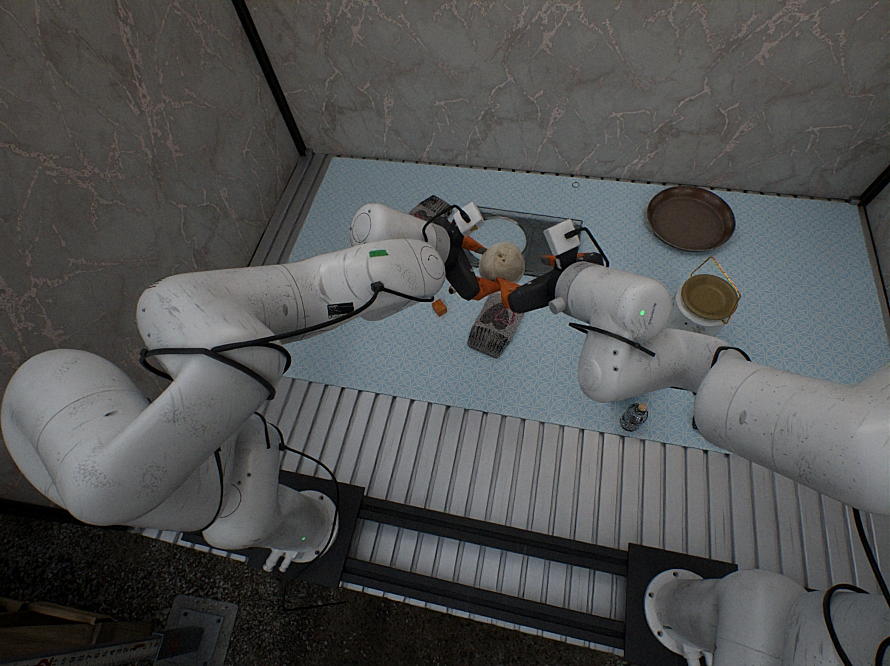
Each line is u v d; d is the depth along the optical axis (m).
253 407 0.403
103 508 0.339
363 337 1.111
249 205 1.214
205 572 1.610
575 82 1.060
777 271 1.096
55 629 1.242
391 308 0.609
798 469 0.351
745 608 0.519
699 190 1.193
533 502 0.925
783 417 0.359
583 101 1.097
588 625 0.785
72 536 1.705
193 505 0.511
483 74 1.089
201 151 1.018
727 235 1.132
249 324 0.384
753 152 1.118
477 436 0.983
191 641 1.462
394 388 1.045
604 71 1.024
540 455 0.955
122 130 0.822
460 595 0.822
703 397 0.424
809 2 0.833
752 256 1.120
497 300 1.102
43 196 0.707
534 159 1.275
